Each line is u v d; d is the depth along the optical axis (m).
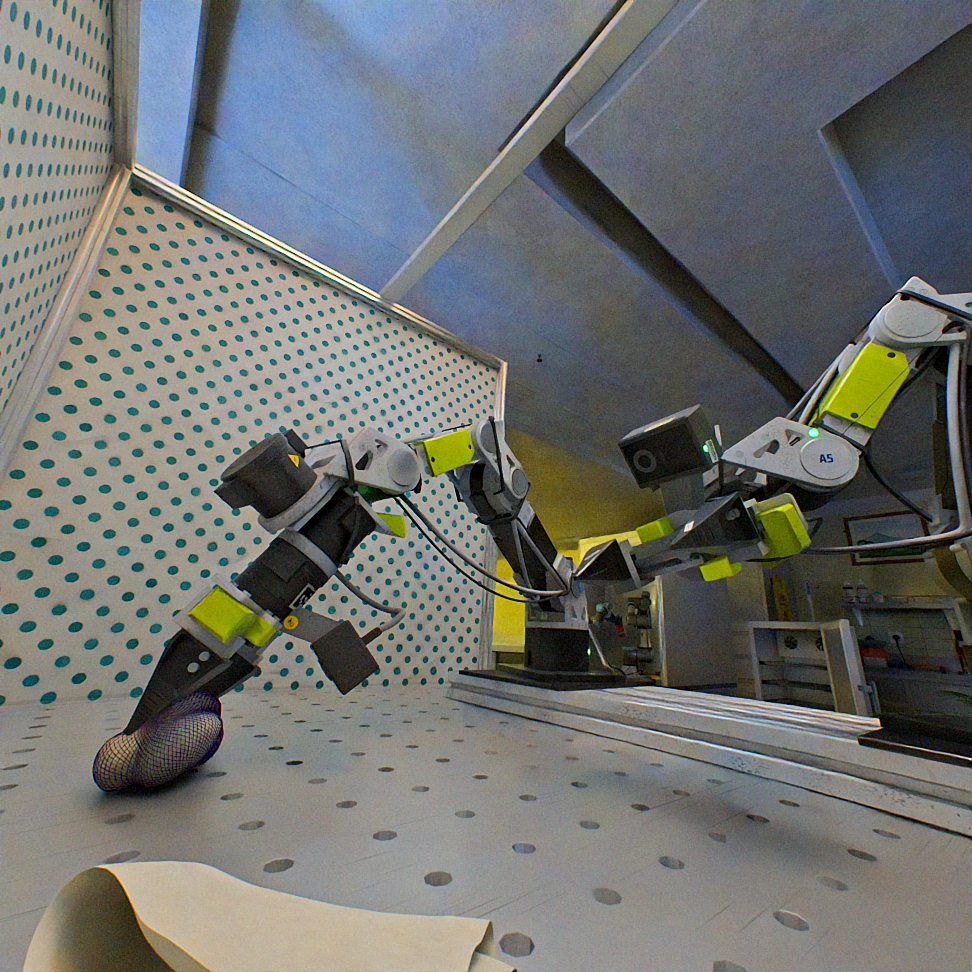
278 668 0.684
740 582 3.867
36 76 0.390
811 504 0.401
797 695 2.883
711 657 3.265
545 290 1.715
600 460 3.097
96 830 0.233
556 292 1.722
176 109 1.062
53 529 0.559
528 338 1.983
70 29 0.427
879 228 1.697
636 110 1.114
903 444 2.834
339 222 1.450
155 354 0.666
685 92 1.075
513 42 1.003
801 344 1.942
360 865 0.204
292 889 0.185
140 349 0.656
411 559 0.873
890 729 0.358
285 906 0.137
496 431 0.567
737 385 2.281
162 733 0.287
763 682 2.755
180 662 0.285
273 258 0.817
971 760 0.281
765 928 0.179
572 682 0.575
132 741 0.287
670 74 1.044
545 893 0.190
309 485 0.363
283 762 0.345
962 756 0.284
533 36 0.992
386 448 0.420
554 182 1.378
